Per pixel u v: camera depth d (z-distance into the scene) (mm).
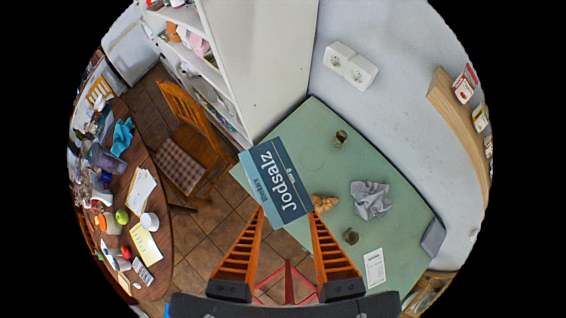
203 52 538
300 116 698
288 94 631
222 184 1516
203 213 1443
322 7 372
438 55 226
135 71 1779
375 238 553
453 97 212
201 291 1218
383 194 599
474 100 188
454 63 194
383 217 557
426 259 498
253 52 355
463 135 209
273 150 166
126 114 903
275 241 1369
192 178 1060
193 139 1154
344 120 718
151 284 595
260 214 162
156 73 1981
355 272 94
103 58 1094
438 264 742
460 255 437
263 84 476
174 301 65
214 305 69
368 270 517
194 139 1154
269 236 1382
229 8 224
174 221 1418
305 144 664
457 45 137
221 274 101
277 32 354
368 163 636
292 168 165
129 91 1933
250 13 263
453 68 207
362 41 381
